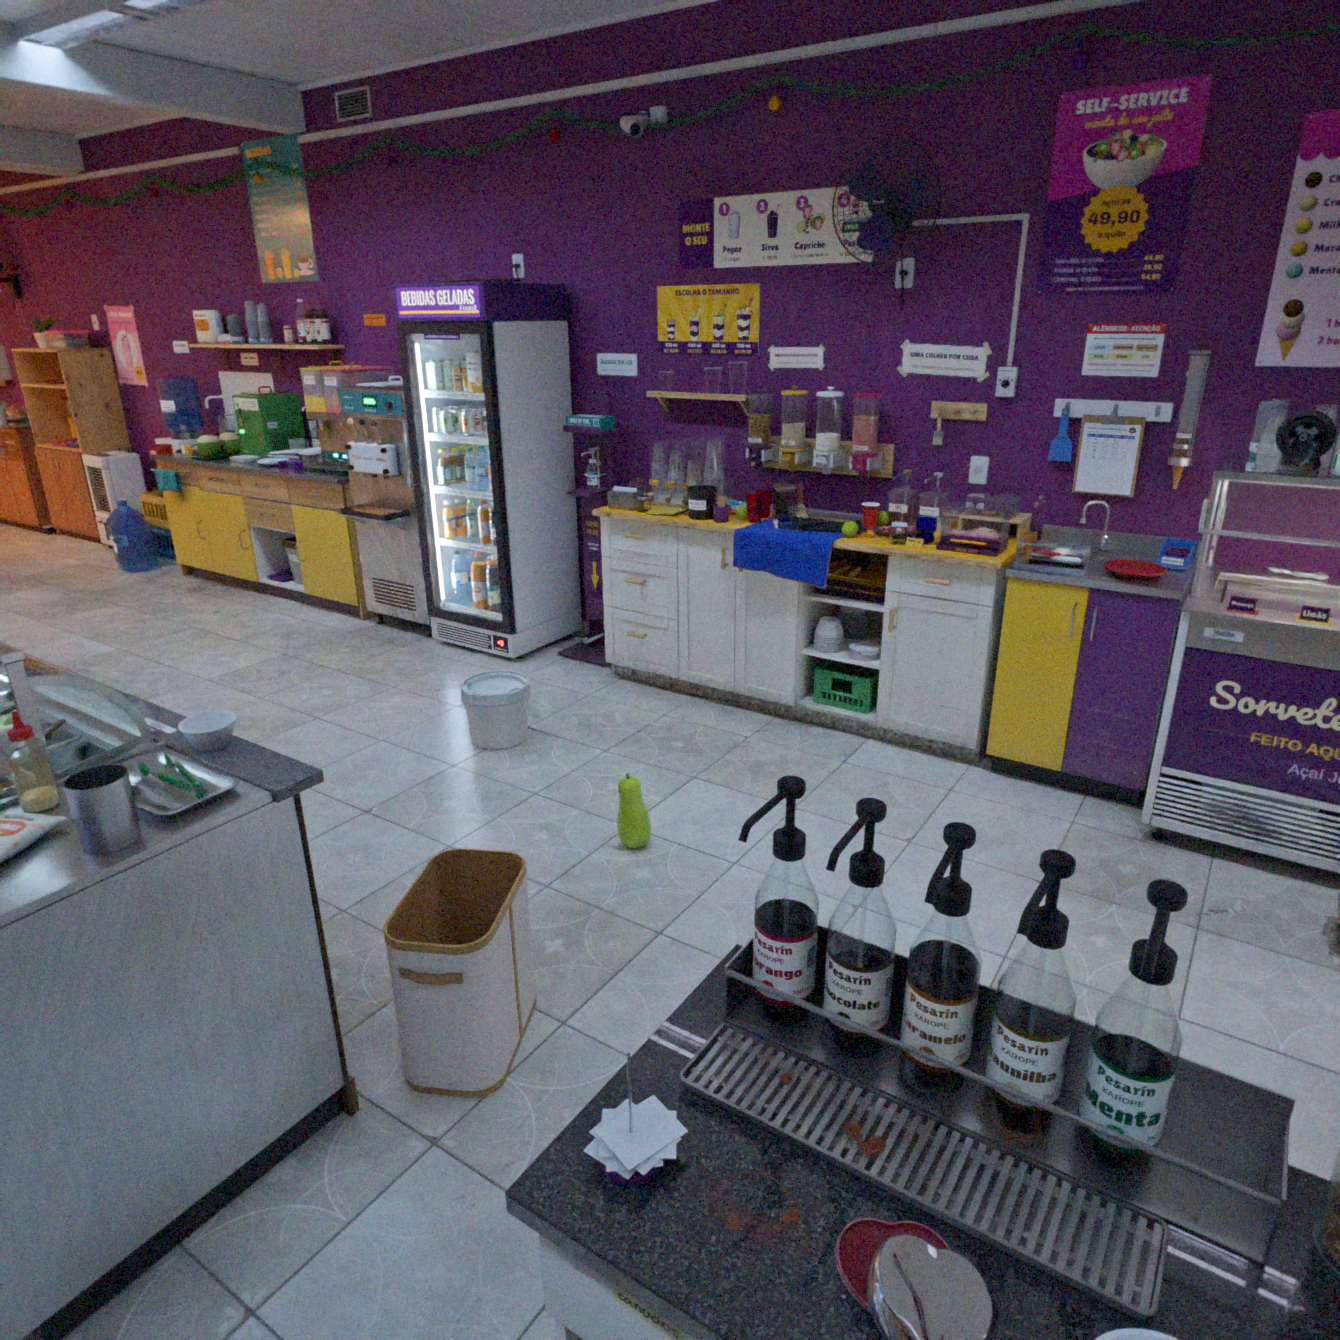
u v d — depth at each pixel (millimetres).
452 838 3375
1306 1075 2296
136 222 6838
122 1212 1744
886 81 3732
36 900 1510
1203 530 2890
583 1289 952
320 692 4707
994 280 3732
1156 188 3337
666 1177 955
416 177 5233
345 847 3326
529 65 4615
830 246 4050
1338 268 3124
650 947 2783
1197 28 3144
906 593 3788
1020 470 3897
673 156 4336
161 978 1720
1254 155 3162
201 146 6177
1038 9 3364
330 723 4346
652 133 4360
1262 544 3492
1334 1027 2447
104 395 7589
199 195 6342
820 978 1195
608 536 4555
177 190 6375
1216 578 3331
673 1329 881
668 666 4598
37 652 5315
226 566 6463
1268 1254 855
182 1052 1787
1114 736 3465
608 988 2615
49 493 8022
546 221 4838
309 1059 2057
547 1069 2335
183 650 5327
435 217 5244
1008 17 3422
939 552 3648
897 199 3627
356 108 5319
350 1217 1955
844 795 3652
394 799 3652
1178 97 3224
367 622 5784
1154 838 3326
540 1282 1821
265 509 5995
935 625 3755
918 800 3609
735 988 1169
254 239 6163
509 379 4623
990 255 3712
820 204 4019
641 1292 855
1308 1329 807
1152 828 3398
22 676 1778
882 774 3816
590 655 5109
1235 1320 815
